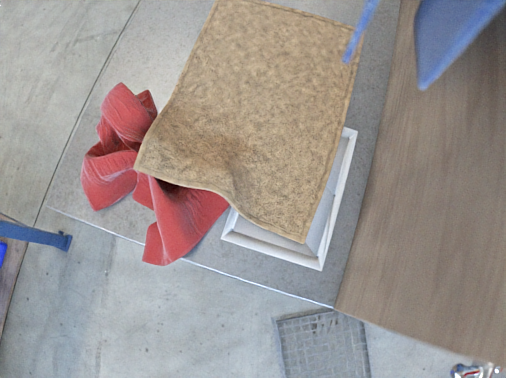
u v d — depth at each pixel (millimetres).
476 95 207
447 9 166
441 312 177
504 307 125
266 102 472
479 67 209
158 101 480
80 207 444
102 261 1306
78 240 1325
